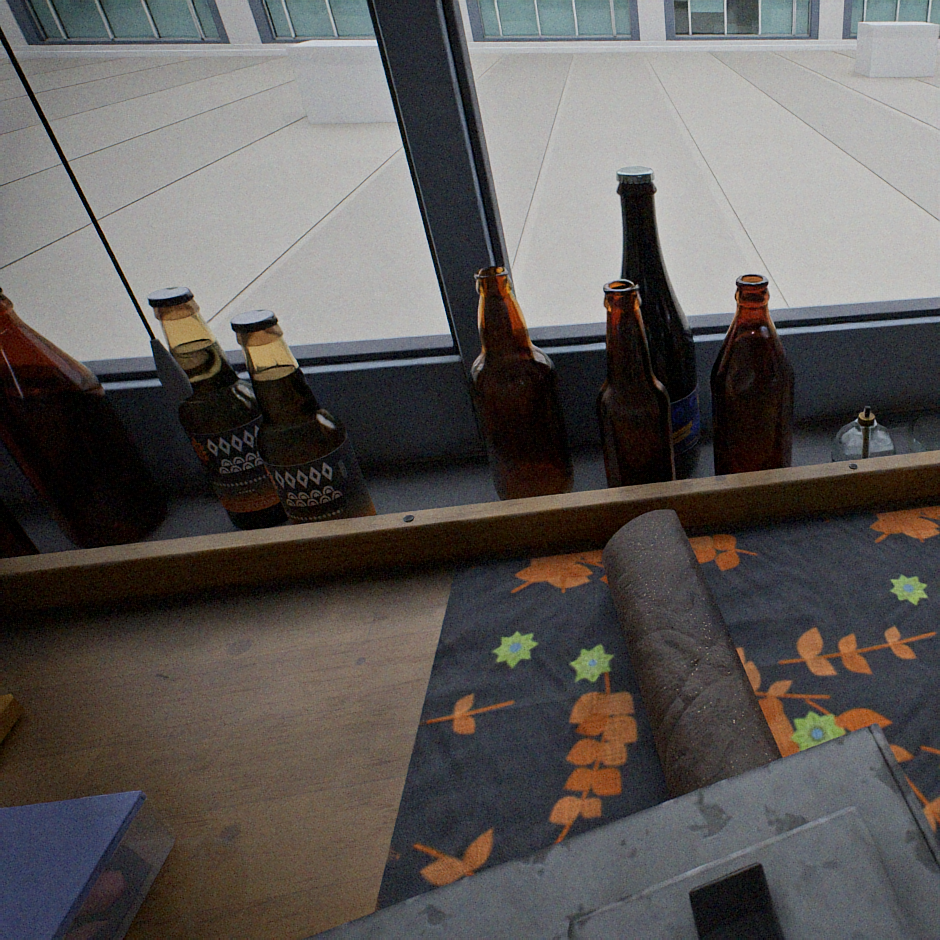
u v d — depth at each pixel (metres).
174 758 0.369
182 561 0.454
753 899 0.135
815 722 0.388
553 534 0.503
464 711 0.392
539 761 0.368
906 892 0.147
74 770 0.363
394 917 0.152
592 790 0.355
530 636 0.437
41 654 0.424
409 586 0.473
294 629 0.442
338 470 0.567
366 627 0.443
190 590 0.469
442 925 0.150
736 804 0.165
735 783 0.170
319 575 0.481
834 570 0.487
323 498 0.566
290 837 0.336
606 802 0.350
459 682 0.408
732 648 0.377
